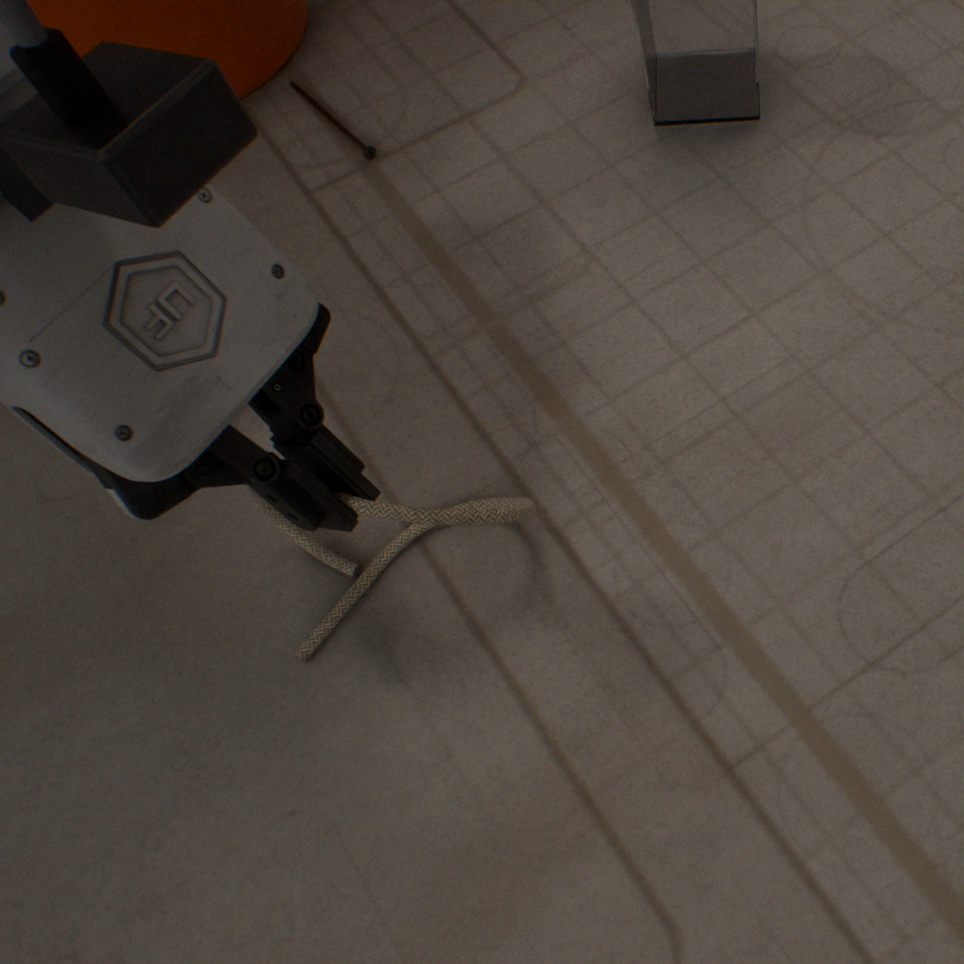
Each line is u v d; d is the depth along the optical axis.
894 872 0.427
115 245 0.334
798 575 0.495
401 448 0.540
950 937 0.414
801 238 0.601
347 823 0.446
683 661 0.476
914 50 0.678
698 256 0.597
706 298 0.582
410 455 0.538
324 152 0.652
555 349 0.568
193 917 0.429
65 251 0.323
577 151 0.644
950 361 0.553
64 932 0.428
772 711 0.463
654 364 0.560
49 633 0.496
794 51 0.682
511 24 0.707
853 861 0.430
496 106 0.667
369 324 0.582
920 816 0.438
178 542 0.518
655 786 0.448
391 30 0.709
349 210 0.627
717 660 0.476
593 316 0.578
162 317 0.348
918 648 0.475
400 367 0.566
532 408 0.549
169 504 0.375
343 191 0.635
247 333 0.372
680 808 0.443
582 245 0.605
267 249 0.378
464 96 0.673
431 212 0.623
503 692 0.472
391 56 0.696
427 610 0.494
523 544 0.509
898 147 0.634
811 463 0.526
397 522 0.518
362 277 0.600
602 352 0.566
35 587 0.508
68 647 0.492
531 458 0.534
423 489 0.527
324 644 0.487
